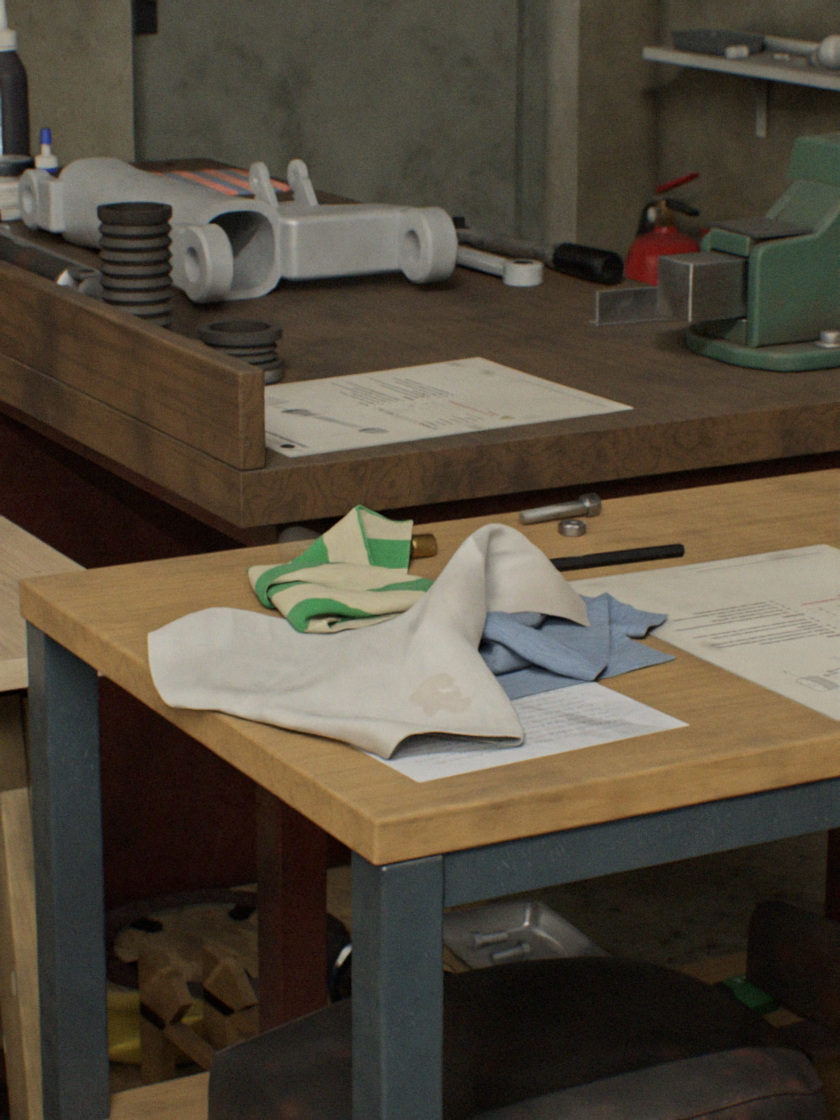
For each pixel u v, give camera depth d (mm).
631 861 1465
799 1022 1866
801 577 1789
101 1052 1856
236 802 3086
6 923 2087
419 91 5410
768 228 2316
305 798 1448
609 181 5473
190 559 1829
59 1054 1843
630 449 2118
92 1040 1851
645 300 2492
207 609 1677
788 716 1532
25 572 2127
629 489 2168
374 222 2629
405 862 1396
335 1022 1747
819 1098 1722
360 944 1422
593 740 1492
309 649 1638
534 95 5490
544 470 2086
